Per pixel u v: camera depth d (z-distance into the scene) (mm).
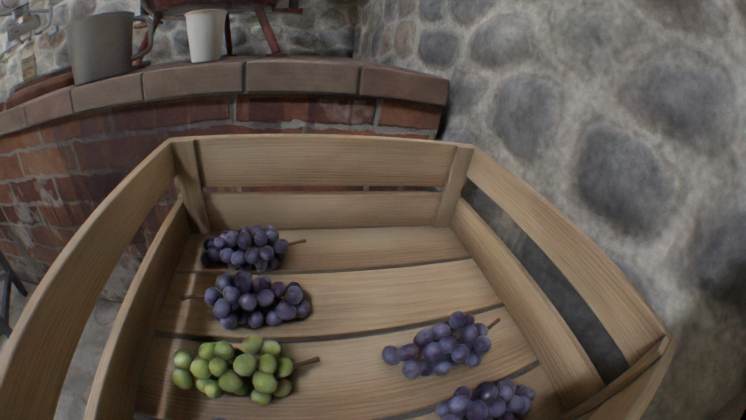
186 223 323
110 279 543
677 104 68
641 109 113
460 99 416
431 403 173
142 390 150
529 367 198
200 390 157
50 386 59
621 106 138
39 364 58
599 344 143
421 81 397
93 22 260
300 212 355
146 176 215
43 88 461
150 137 385
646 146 114
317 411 168
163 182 254
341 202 356
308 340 238
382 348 224
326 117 423
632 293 103
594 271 147
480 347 186
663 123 90
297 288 244
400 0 589
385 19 746
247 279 230
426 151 333
